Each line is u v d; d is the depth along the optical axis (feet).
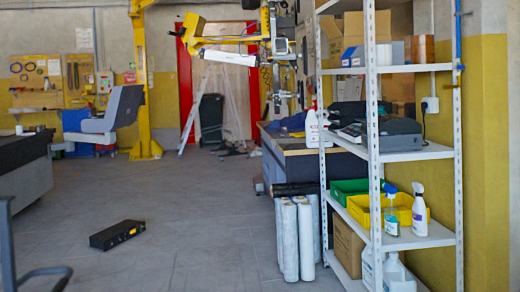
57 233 11.622
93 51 23.779
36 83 23.483
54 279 8.886
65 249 10.478
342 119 7.816
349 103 8.657
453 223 6.403
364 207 7.484
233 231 11.178
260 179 14.884
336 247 8.453
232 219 12.110
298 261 8.335
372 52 5.795
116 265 9.443
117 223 11.468
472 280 5.968
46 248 10.589
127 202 14.280
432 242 6.022
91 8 23.666
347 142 7.108
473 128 5.793
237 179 16.738
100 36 23.724
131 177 17.915
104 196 15.153
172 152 23.475
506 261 5.682
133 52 24.011
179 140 24.501
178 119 24.442
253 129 26.164
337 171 9.413
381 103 7.881
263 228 11.292
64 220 12.702
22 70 23.375
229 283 8.389
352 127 7.518
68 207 14.009
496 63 5.538
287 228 8.208
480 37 5.544
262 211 12.690
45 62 23.484
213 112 24.561
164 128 24.359
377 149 5.864
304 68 6.898
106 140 13.925
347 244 7.748
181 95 25.610
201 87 23.731
